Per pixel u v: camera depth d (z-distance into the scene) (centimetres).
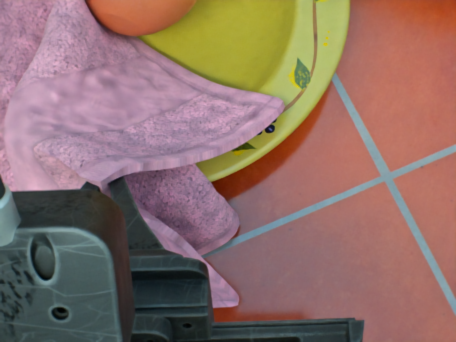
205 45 47.1
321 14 43.6
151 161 36.2
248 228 46.6
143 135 40.2
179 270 29.0
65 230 20.6
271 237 46.5
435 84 47.5
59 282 21.1
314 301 45.9
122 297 22.1
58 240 20.7
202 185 41.4
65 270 21.0
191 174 41.2
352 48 47.9
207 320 28.7
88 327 21.6
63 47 41.0
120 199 34.0
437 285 45.9
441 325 45.5
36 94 40.0
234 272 46.2
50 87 40.3
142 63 45.1
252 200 46.8
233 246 46.5
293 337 29.9
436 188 46.7
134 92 42.9
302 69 43.2
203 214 42.6
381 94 47.5
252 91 44.2
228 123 41.3
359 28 48.1
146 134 40.4
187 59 47.1
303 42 43.5
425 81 47.6
